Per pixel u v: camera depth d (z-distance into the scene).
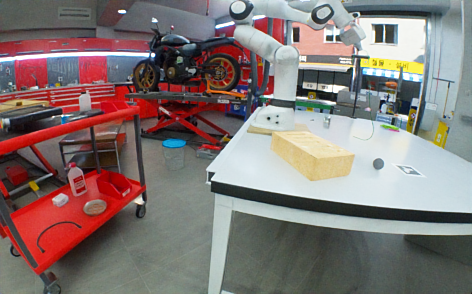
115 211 1.008
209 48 2.595
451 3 1.196
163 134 3.448
